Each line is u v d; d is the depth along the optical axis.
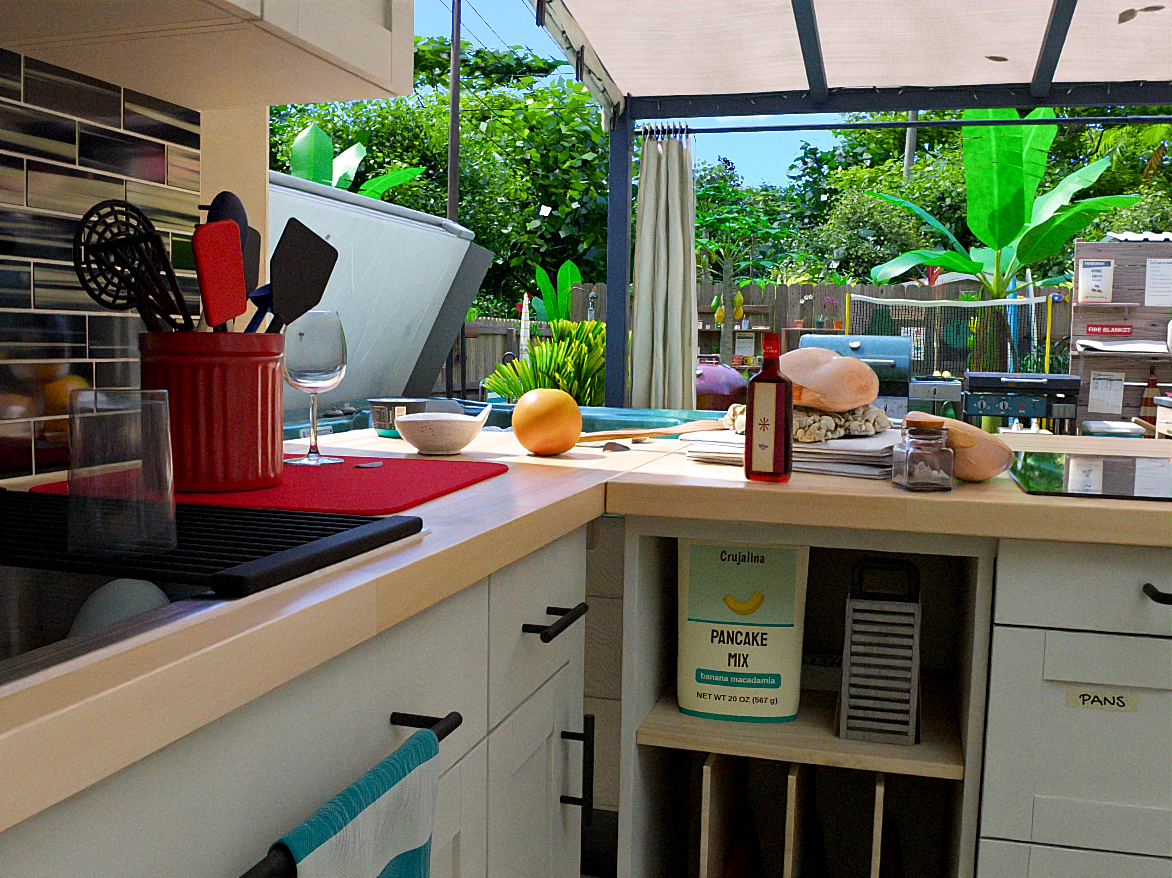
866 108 4.128
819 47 3.724
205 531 0.831
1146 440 2.040
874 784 1.670
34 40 1.097
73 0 0.965
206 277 1.031
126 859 0.523
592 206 45.141
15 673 0.490
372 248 3.731
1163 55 3.599
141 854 0.534
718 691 1.394
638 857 1.405
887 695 1.321
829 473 1.381
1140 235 10.587
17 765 0.431
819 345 6.383
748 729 1.368
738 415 1.518
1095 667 1.174
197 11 1.002
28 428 1.187
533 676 1.118
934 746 1.314
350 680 0.741
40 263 1.193
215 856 0.595
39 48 1.128
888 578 1.642
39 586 0.998
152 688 0.513
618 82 4.242
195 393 1.065
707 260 13.757
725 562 1.407
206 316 1.046
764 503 1.233
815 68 3.853
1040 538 1.153
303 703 0.682
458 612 0.920
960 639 1.466
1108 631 1.168
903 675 1.316
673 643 1.565
